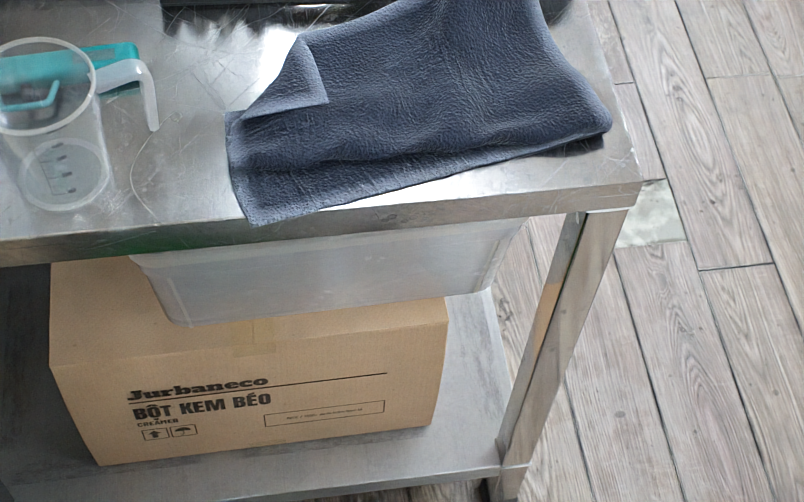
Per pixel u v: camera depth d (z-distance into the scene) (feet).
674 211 6.153
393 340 4.038
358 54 3.143
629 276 5.895
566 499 5.207
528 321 5.718
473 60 3.116
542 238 6.002
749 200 6.203
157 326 3.926
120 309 3.956
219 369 4.017
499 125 2.977
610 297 5.818
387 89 3.022
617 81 6.638
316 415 4.481
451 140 2.917
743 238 6.061
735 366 5.629
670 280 5.892
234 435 4.532
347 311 3.993
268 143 2.912
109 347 3.873
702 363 5.631
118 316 3.940
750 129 6.482
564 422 5.420
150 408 4.180
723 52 6.806
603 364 5.603
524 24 3.217
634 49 6.786
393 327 3.967
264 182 2.886
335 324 3.962
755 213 6.165
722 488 5.272
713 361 5.640
